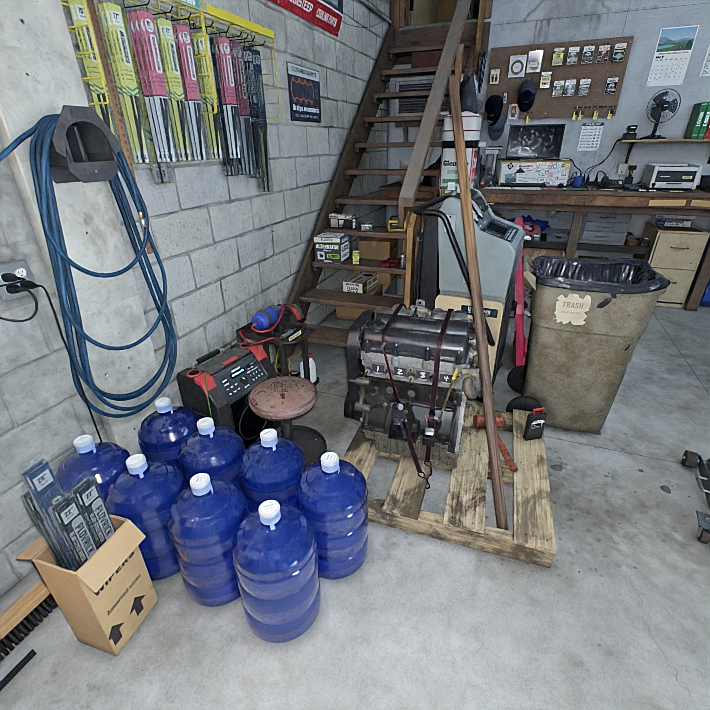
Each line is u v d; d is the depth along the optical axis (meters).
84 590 1.196
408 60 4.391
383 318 1.883
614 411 2.525
